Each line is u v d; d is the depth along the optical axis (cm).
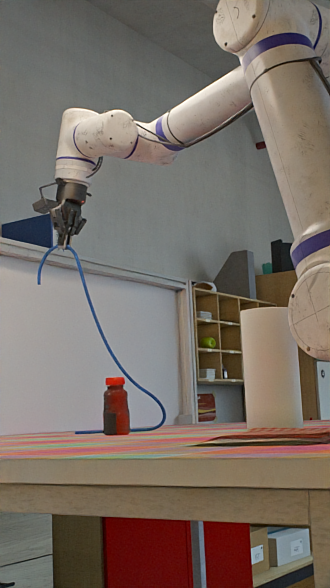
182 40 467.3
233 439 94.9
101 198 406.8
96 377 249.6
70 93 397.0
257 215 550.8
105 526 289.4
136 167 436.5
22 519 251.2
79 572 292.3
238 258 468.6
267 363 136.1
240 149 542.6
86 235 392.8
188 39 466.4
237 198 529.6
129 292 270.8
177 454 80.6
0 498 86.3
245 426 205.9
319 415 468.7
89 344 248.8
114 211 414.5
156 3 424.0
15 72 365.6
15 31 369.3
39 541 256.1
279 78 135.3
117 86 431.6
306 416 472.2
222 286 471.6
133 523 302.5
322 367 479.2
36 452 98.6
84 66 409.5
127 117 186.3
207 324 429.7
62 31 398.2
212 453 79.9
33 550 253.4
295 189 129.3
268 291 495.6
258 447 88.7
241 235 527.5
